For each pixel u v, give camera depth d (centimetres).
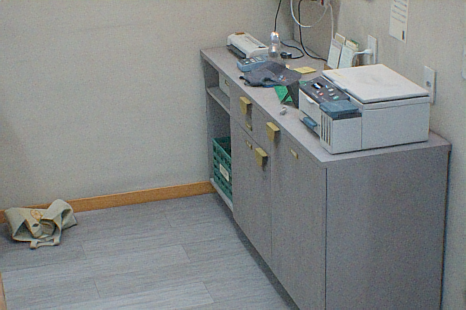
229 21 477.1
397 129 340.6
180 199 498.3
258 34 483.8
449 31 335.4
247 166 420.8
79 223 474.3
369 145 339.5
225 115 489.2
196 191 501.7
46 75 459.7
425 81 355.5
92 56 463.0
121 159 485.0
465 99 330.7
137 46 467.8
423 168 343.6
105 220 476.7
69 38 456.9
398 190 343.6
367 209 342.5
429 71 351.5
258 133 398.6
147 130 483.8
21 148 468.1
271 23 483.9
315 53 462.4
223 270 424.4
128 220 476.0
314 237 348.1
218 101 463.1
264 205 403.5
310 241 352.9
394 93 338.2
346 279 350.0
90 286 414.2
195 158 496.6
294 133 358.3
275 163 381.6
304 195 352.8
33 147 469.7
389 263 353.1
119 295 406.1
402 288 358.6
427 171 344.5
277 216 387.9
